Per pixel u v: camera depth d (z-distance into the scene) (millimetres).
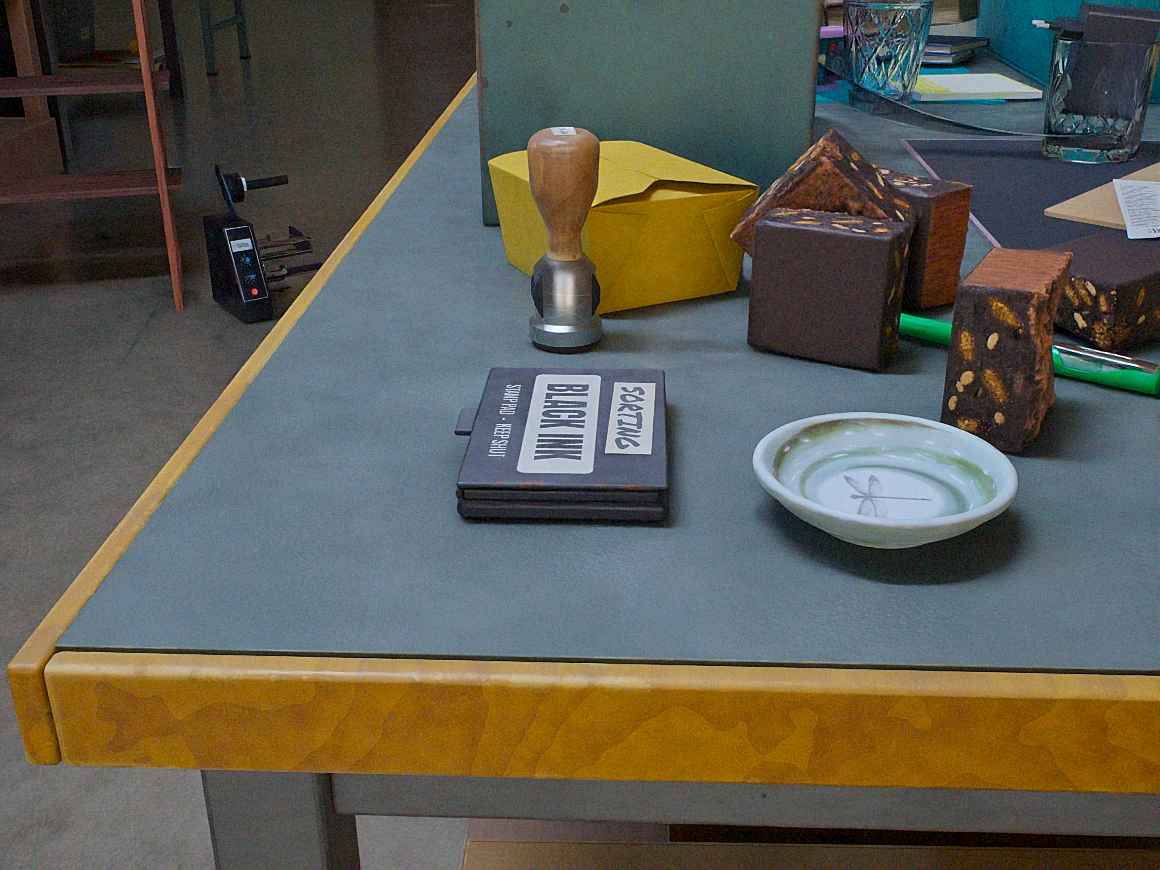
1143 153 1066
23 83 3026
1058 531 478
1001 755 399
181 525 486
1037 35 1397
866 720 395
